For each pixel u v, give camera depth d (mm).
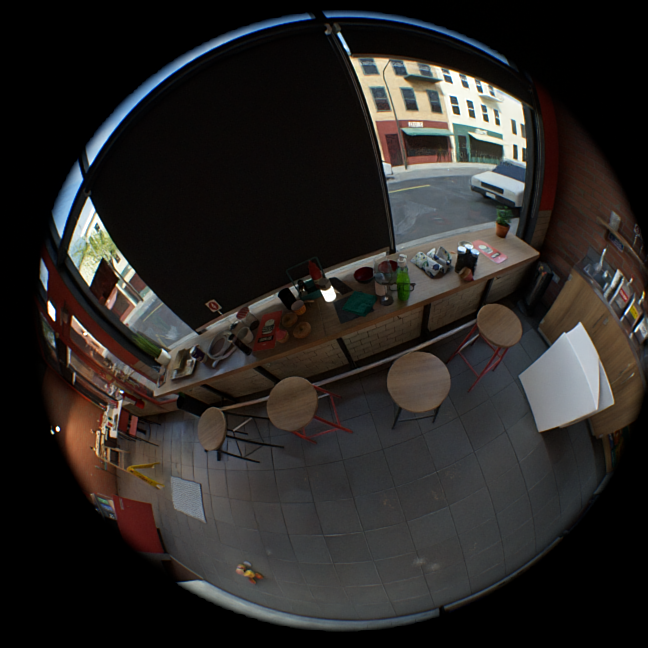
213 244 722
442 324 1656
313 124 457
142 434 1663
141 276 657
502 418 990
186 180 452
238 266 853
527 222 999
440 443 1074
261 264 886
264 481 1158
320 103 383
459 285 768
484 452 894
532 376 931
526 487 512
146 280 690
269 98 313
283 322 897
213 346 985
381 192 765
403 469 1035
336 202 750
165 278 729
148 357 1094
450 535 538
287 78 250
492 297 1567
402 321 1440
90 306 491
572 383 489
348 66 237
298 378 1030
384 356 1682
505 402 1054
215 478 1189
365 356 1706
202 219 615
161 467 1245
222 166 482
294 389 994
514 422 920
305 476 1154
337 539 735
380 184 733
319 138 511
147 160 267
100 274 445
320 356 1524
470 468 862
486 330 872
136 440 1580
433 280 832
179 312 916
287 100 343
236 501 1018
